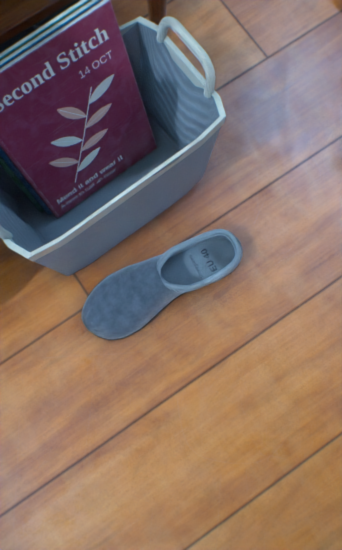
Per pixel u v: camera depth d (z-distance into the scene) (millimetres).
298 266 760
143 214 702
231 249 752
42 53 543
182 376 730
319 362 732
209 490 700
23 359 737
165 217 777
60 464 708
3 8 620
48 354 738
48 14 632
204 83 589
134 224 720
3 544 689
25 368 735
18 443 714
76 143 674
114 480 704
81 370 733
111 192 779
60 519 694
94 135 684
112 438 715
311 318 745
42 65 554
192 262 749
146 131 743
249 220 775
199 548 686
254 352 736
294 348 737
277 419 718
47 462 709
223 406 722
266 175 789
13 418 721
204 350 737
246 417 718
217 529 690
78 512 696
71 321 747
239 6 847
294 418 718
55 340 742
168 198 718
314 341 738
